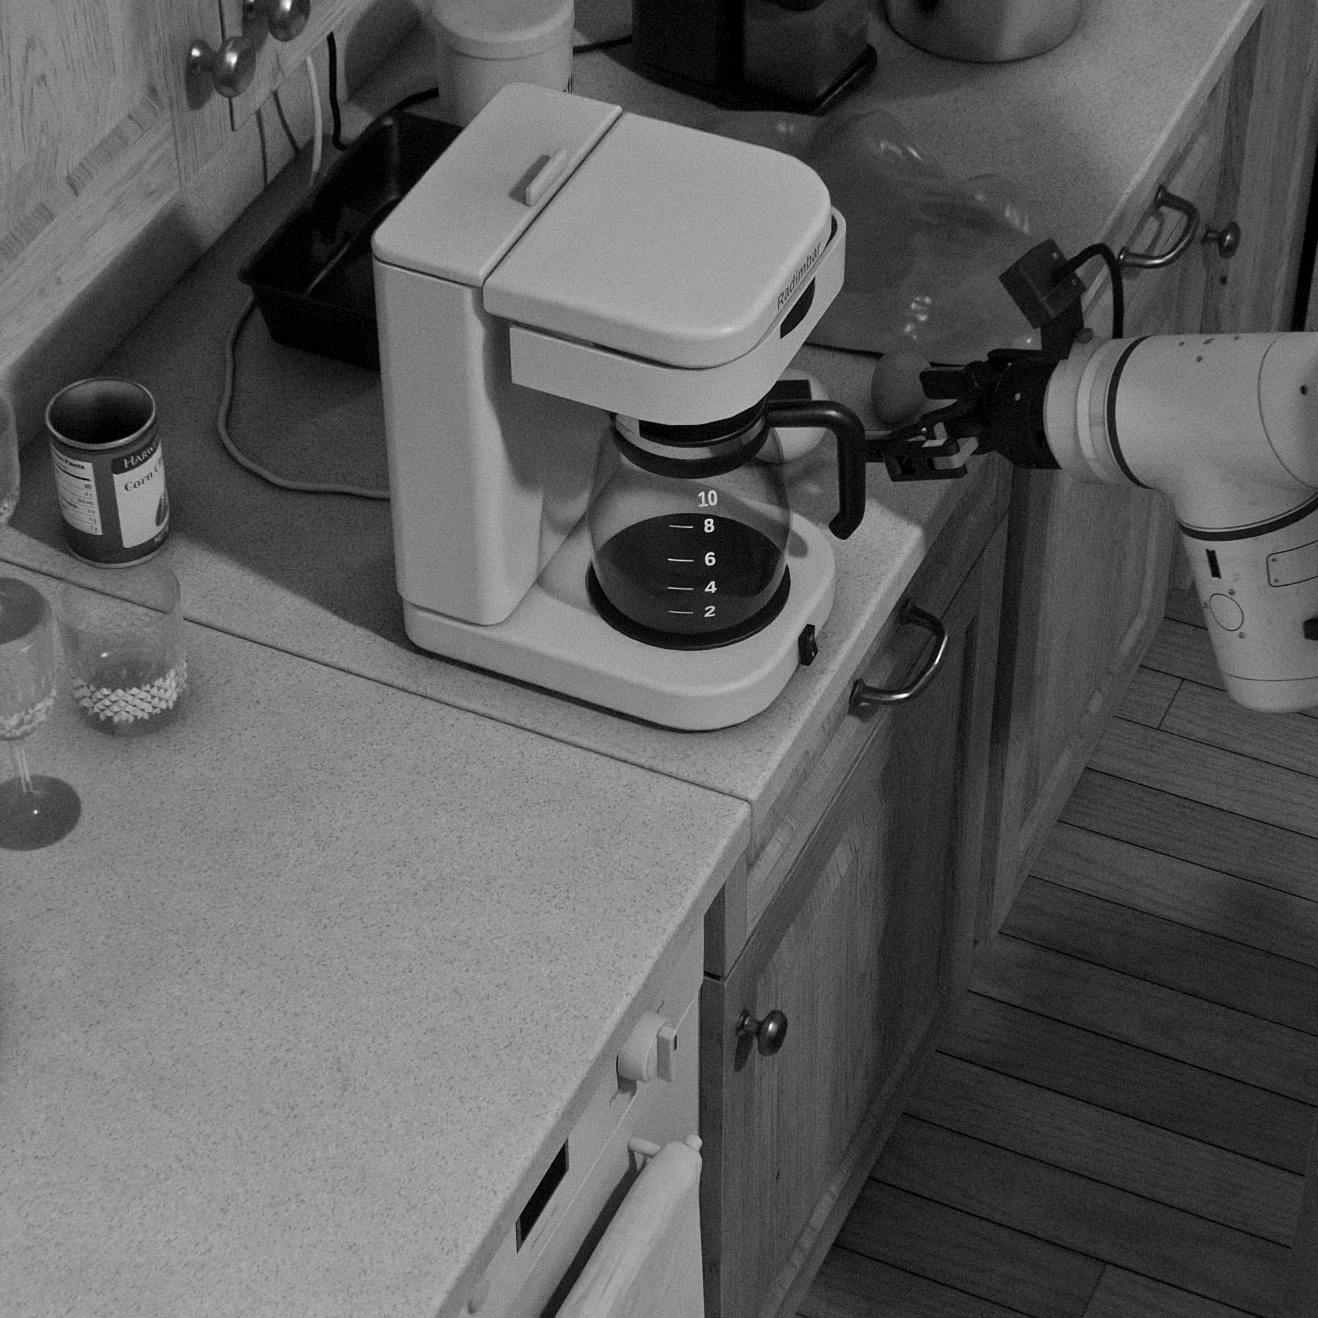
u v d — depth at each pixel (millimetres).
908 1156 3233
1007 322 2646
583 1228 2322
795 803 2520
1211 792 3573
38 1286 2006
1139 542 3356
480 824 2271
